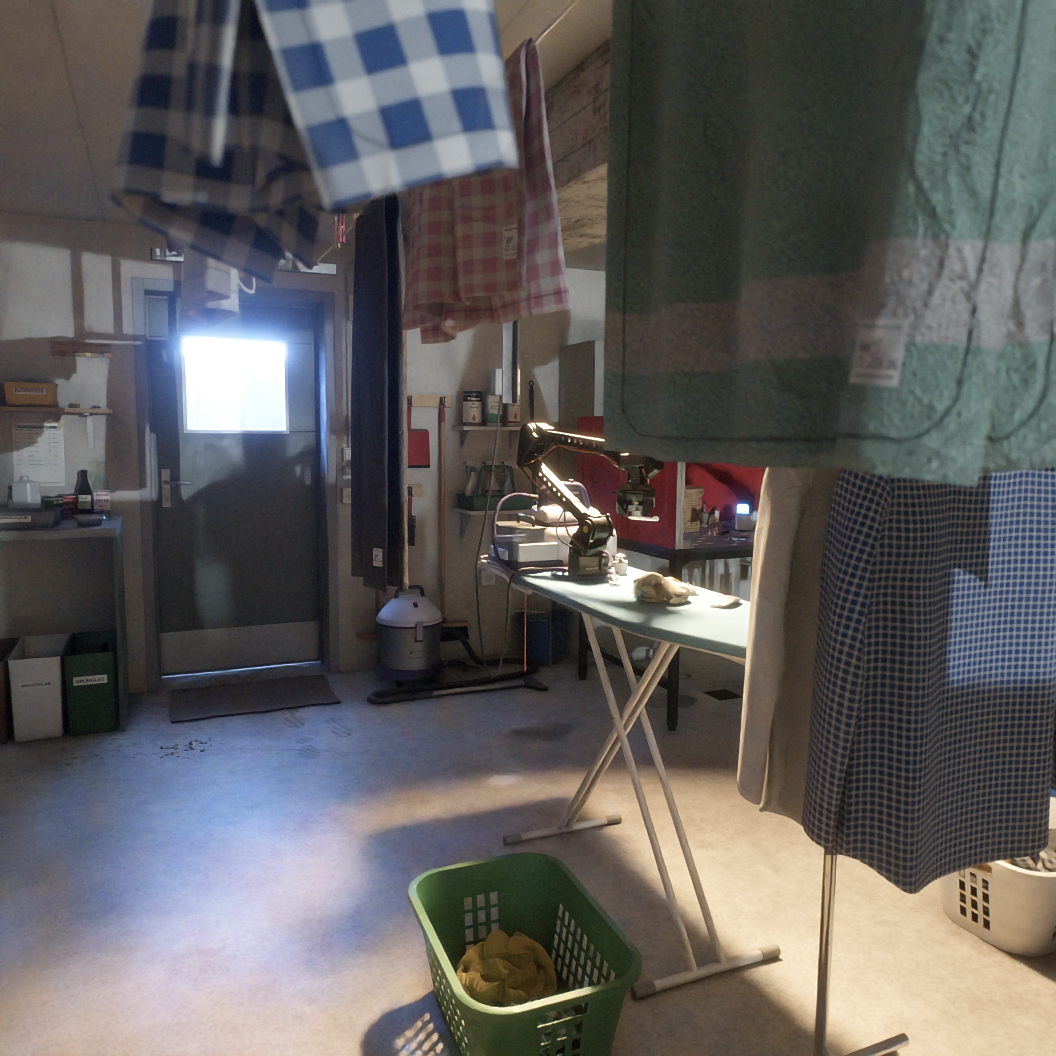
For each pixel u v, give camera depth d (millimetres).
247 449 4551
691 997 2006
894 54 476
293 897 2415
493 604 5009
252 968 2096
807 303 570
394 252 1684
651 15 754
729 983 2059
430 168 389
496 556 2646
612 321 784
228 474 4525
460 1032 1740
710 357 687
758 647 1335
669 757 3486
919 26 458
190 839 2748
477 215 1105
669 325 695
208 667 4582
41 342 3933
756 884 2512
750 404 597
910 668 1202
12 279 3861
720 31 663
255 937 2224
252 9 409
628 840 2774
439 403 4727
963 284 453
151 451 4332
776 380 581
